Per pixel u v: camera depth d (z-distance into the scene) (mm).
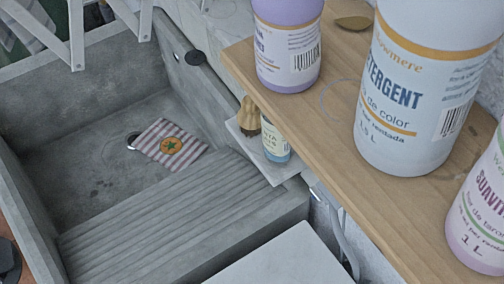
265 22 500
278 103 575
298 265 1073
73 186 1472
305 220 1128
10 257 1889
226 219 1134
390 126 467
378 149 504
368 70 458
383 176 531
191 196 1248
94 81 1469
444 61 389
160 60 1556
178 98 1639
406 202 516
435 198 519
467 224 441
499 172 377
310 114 568
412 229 501
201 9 635
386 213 509
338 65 605
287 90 573
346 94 584
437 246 493
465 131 562
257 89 584
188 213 1190
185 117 1603
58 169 1499
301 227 1117
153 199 1287
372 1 659
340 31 633
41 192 1460
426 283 474
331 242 1282
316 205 1236
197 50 1337
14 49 1867
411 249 491
